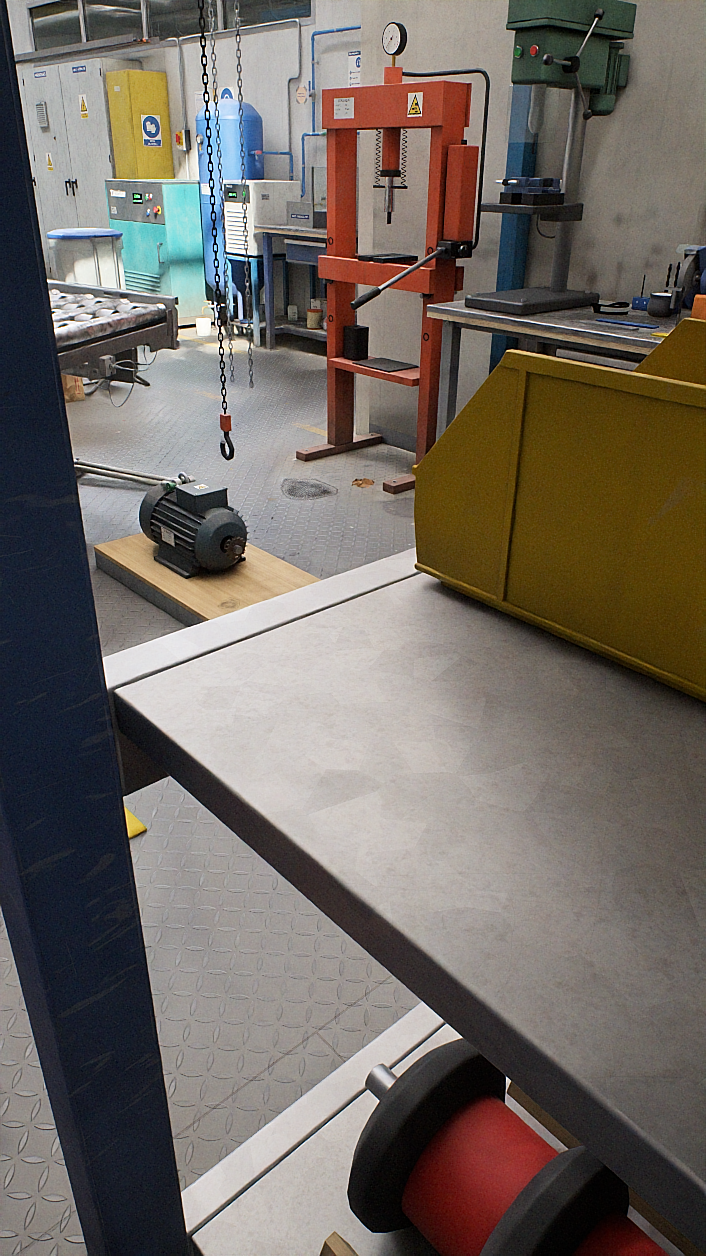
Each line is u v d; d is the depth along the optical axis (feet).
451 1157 1.668
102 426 15.058
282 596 1.461
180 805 6.214
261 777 1.029
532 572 1.318
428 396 11.888
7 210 0.858
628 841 0.938
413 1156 1.674
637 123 9.640
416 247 12.544
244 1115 4.198
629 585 1.195
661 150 9.536
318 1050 4.510
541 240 10.989
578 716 1.151
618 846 0.931
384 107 10.857
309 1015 4.695
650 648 1.201
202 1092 4.299
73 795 1.175
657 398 1.073
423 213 12.258
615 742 1.100
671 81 9.237
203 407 16.307
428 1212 1.660
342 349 13.100
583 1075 0.696
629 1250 1.520
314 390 17.635
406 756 1.068
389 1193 1.681
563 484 1.225
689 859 0.915
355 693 1.194
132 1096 1.495
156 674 1.235
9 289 0.886
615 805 0.991
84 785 1.182
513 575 1.349
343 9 18.917
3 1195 3.861
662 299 9.319
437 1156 1.679
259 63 21.360
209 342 22.197
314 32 19.489
